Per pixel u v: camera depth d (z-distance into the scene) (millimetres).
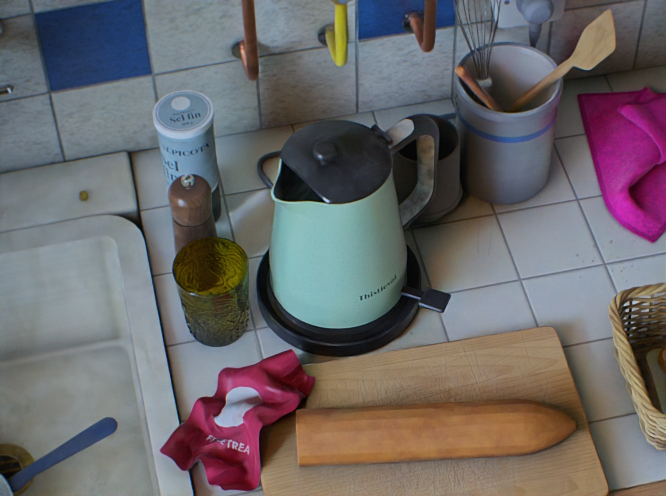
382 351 1629
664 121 1809
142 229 1773
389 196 1517
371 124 1827
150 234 1716
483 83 1691
